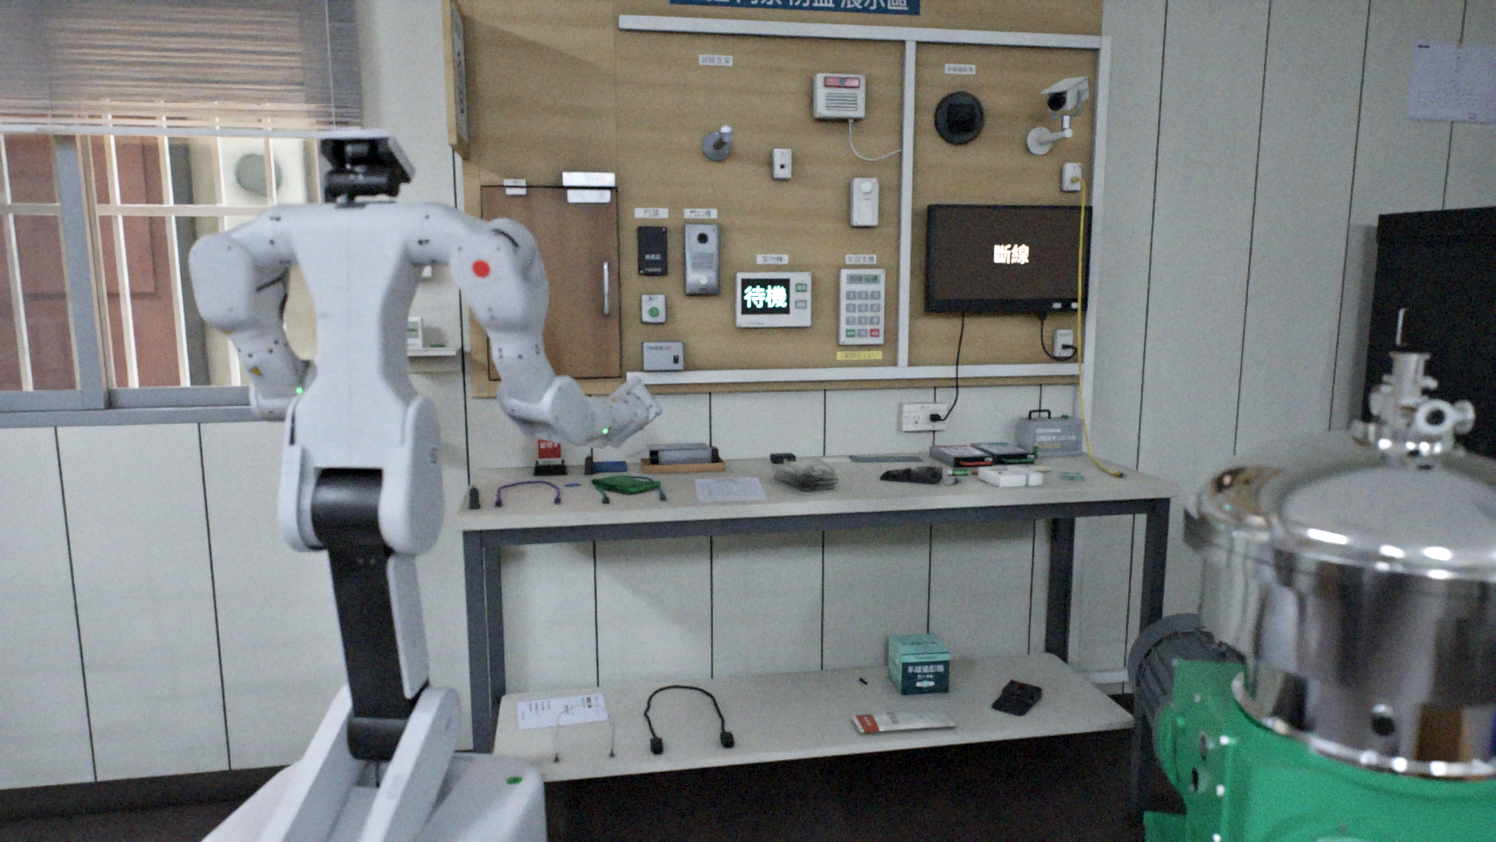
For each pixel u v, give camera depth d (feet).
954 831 7.470
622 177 7.639
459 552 7.965
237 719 7.856
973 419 8.588
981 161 8.136
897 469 7.536
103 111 6.937
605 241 7.621
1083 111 8.226
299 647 7.855
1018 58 8.056
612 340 7.750
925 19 7.869
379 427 5.103
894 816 7.677
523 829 5.450
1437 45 8.826
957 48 7.952
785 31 7.630
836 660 8.714
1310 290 8.985
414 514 5.106
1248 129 8.626
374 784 6.182
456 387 7.758
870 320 8.092
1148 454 8.950
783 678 8.383
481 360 7.664
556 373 7.712
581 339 7.706
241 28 7.008
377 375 5.096
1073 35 8.048
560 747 7.175
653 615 8.344
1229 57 8.489
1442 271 8.029
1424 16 8.760
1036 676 8.416
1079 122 8.235
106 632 7.574
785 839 7.369
